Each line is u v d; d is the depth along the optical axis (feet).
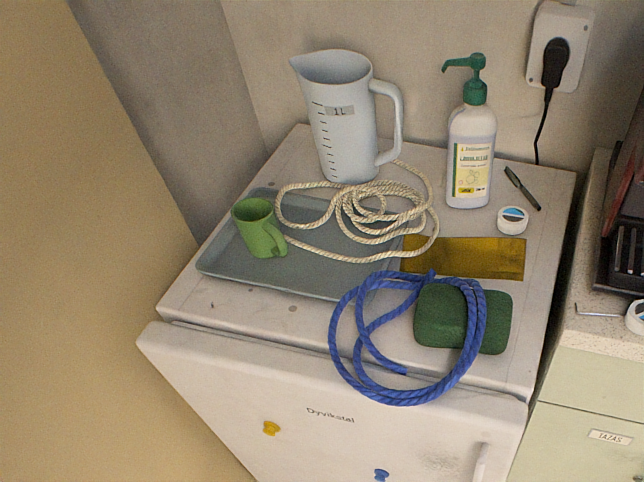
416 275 2.019
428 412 1.774
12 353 1.602
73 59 1.570
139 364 2.170
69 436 1.897
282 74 2.541
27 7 1.407
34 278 1.615
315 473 2.721
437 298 1.808
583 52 2.040
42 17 1.452
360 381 1.801
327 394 1.833
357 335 1.895
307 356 1.852
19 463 1.718
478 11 2.104
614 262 1.825
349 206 2.185
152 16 1.969
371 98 2.092
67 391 1.841
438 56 2.294
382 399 1.744
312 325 1.911
